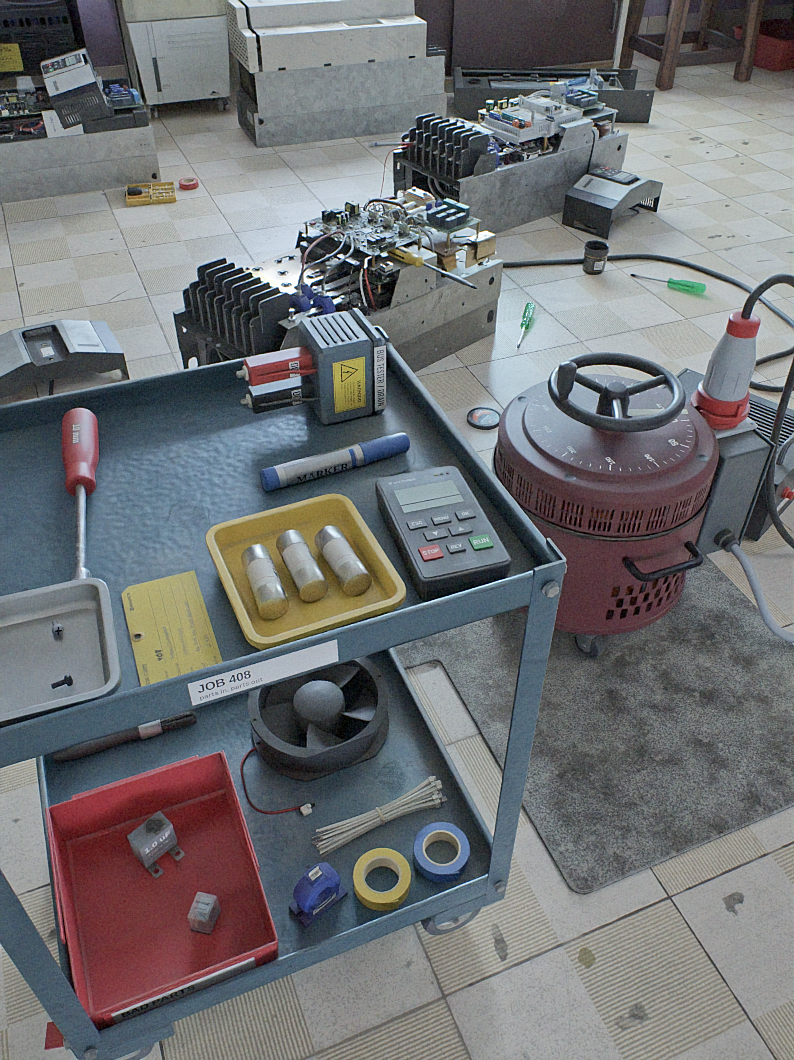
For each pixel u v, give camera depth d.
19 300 2.228
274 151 3.070
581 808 1.162
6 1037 0.957
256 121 3.033
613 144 2.667
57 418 0.811
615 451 1.198
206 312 1.781
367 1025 0.970
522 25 3.561
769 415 1.681
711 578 1.489
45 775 1.014
